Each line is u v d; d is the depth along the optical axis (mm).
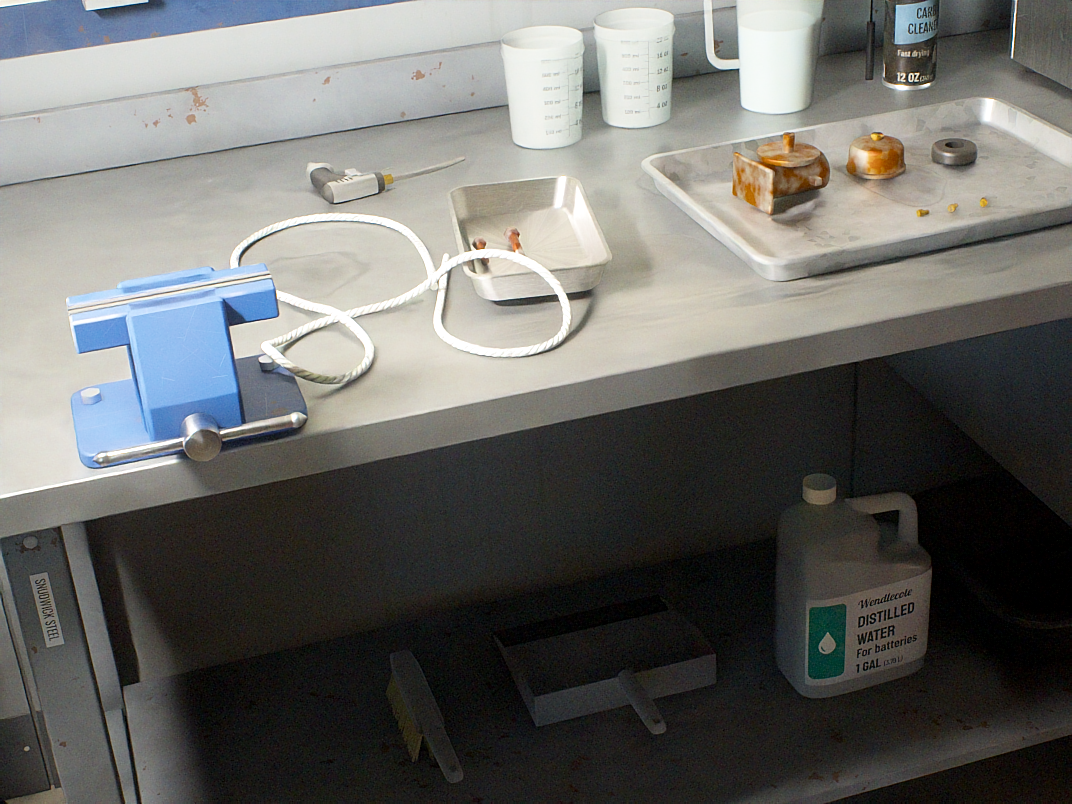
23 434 1438
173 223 1841
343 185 1852
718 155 1871
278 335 1581
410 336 1562
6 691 2307
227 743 2160
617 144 1980
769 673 2223
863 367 2507
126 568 2280
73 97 1979
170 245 1787
